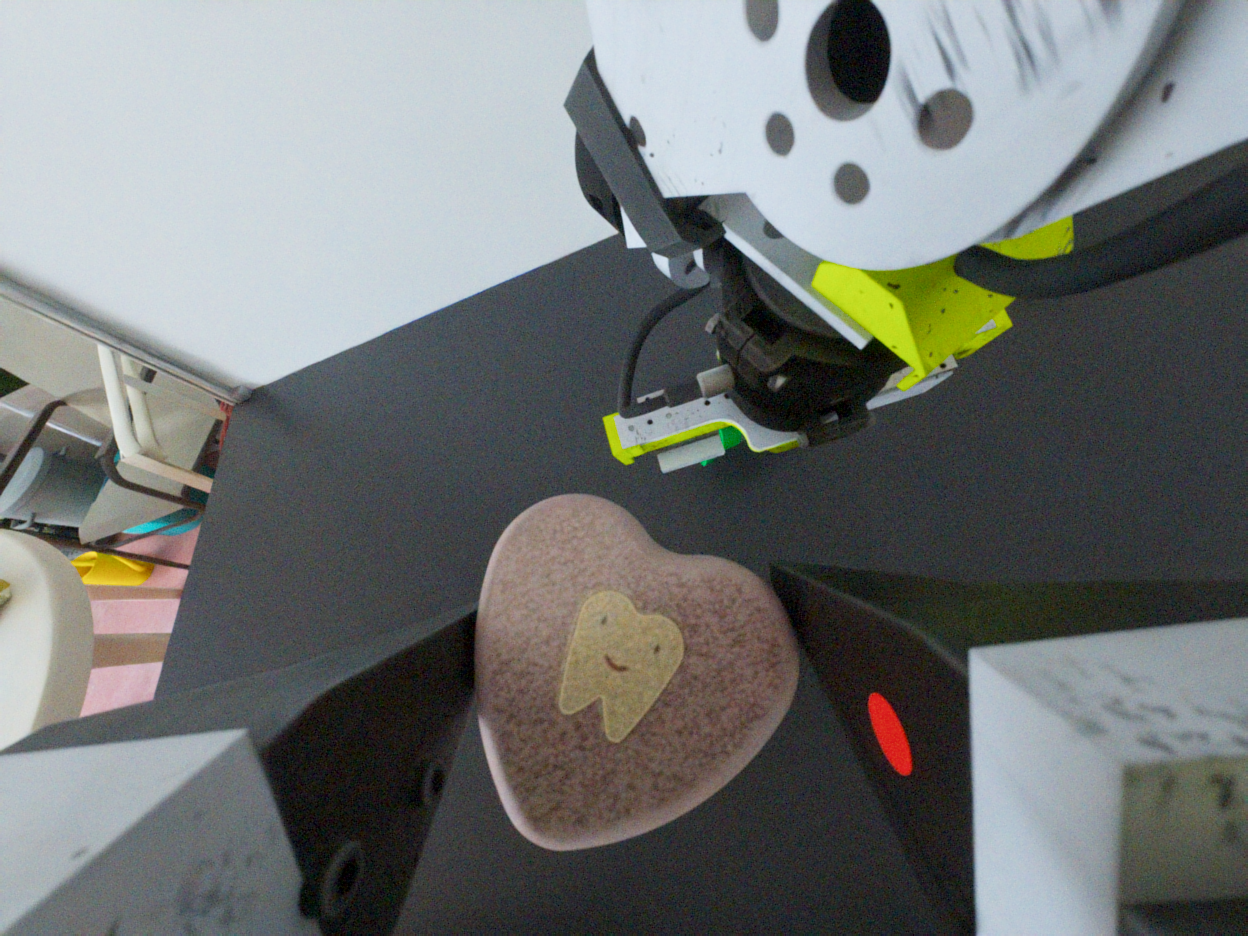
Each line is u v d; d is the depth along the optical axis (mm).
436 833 352
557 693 76
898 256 60
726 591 80
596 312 534
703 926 281
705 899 286
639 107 82
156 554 2000
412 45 380
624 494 423
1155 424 315
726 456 406
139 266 498
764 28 53
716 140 72
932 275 78
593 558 83
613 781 72
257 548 550
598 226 568
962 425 354
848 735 63
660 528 398
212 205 458
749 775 305
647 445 213
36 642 865
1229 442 298
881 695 50
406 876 56
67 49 342
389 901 53
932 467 349
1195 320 334
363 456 558
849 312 93
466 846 341
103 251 477
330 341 647
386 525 500
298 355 658
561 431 477
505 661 78
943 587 54
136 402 1234
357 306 603
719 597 80
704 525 386
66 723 50
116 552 1586
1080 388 339
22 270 478
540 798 72
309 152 434
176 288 530
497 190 502
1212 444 300
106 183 424
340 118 415
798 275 98
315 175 453
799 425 158
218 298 552
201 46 355
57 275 489
